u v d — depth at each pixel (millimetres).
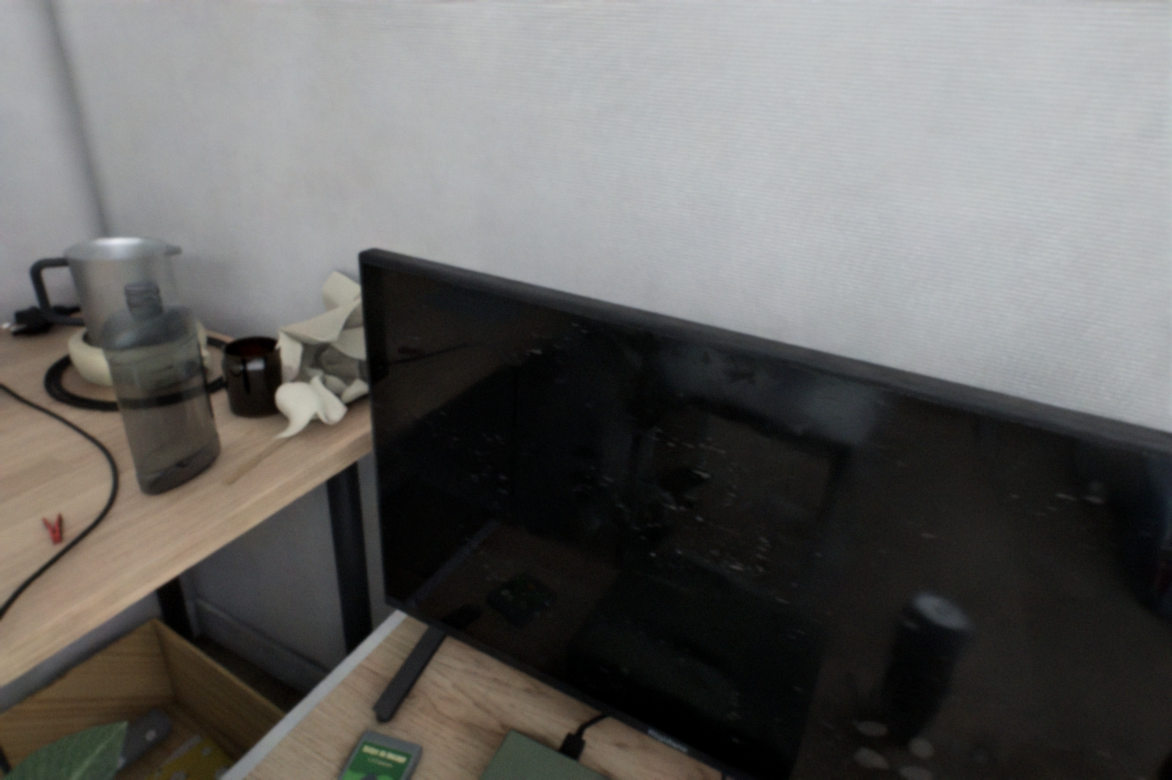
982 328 515
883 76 485
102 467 648
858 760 542
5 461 647
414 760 660
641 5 545
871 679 508
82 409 743
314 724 702
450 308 569
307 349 813
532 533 623
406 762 656
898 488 443
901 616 476
